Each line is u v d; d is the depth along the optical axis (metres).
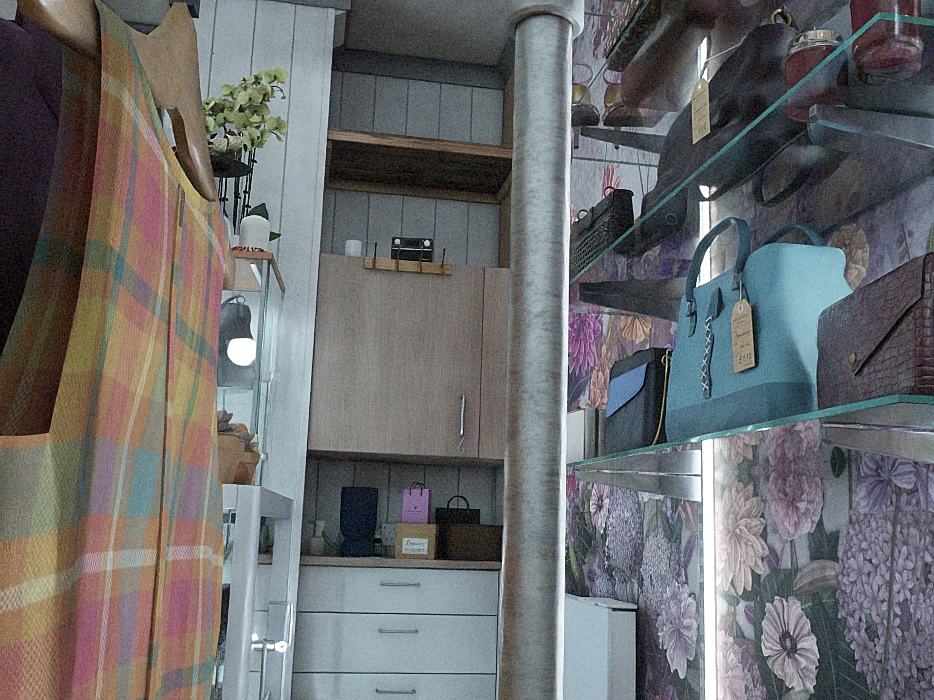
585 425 1.728
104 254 0.390
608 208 1.655
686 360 1.405
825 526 1.413
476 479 3.760
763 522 1.600
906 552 1.223
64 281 0.394
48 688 0.323
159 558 0.480
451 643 3.288
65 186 0.389
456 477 3.747
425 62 3.983
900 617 1.226
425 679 3.251
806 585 1.454
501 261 3.878
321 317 3.276
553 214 0.517
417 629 3.276
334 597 3.244
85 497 0.374
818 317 1.112
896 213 1.291
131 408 0.444
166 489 0.491
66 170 0.389
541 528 0.485
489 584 3.348
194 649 0.578
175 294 0.510
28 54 0.450
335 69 3.945
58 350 0.390
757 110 1.233
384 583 3.249
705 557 1.779
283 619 2.550
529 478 0.490
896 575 1.240
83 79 0.403
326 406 3.225
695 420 1.326
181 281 0.531
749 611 1.628
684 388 1.392
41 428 0.376
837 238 1.432
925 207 1.231
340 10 3.485
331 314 3.284
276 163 3.337
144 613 0.467
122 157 0.412
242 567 1.643
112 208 0.400
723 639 1.718
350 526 3.371
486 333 3.373
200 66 3.349
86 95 0.408
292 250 3.293
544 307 0.506
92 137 0.418
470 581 3.338
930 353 0.852
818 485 1.439
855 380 0.979
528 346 0.503
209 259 0.604
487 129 4.033
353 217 3.857
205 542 0.599
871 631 1.285
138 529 0.458
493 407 3.331
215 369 0.637
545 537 0.485
